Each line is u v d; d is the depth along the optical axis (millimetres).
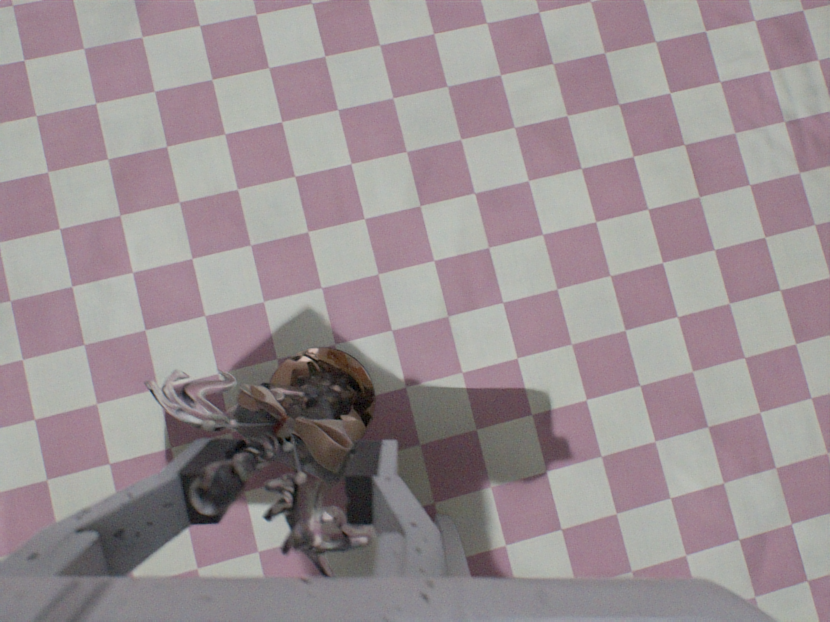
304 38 170
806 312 173
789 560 167
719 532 166
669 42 177
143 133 164
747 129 177
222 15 168
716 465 168
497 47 173
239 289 163
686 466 167
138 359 159
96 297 160
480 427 164
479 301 167
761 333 172
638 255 171
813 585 167
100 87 164
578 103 174
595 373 168
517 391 166
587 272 170
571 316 168
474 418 164
